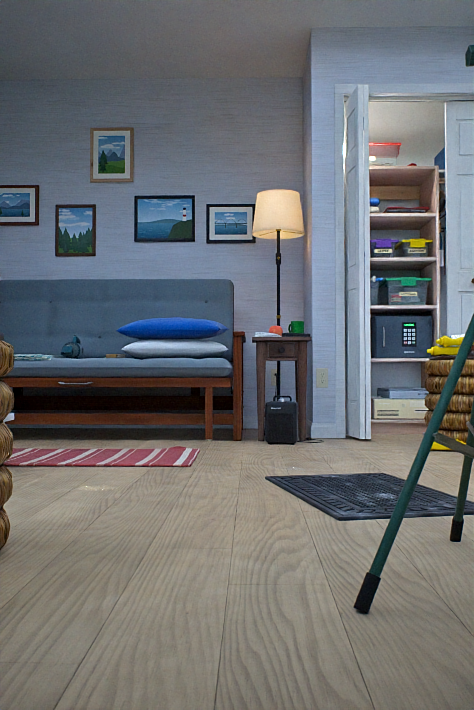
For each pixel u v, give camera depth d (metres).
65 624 1.091
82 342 4.640
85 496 2.225
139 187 5.060
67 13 4.169
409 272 5.000
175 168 5.060
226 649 0.992
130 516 1.914
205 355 4.157
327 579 1.330
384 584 1.297
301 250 5.021
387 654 0.974
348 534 1.700
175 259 5.036
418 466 1.204
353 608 1.165
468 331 1.278
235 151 5.056
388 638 1.033
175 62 4.826
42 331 4.676
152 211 5.042
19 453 3.367
